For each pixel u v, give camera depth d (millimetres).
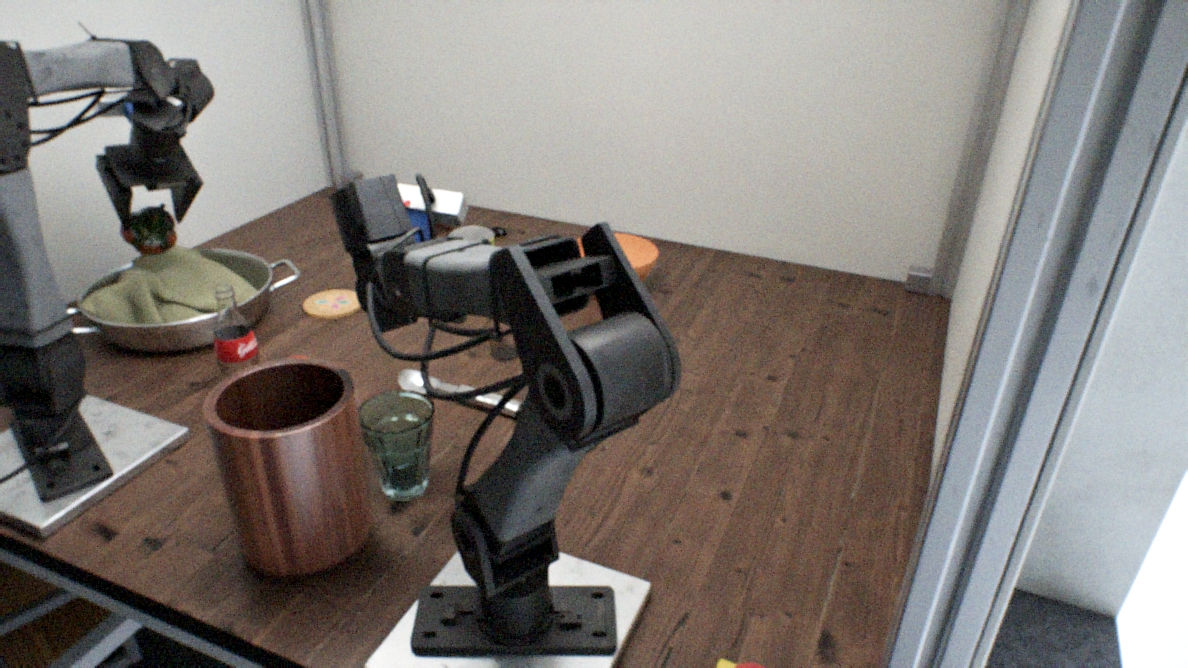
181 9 1454
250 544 813
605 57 1527
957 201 1349
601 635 760
